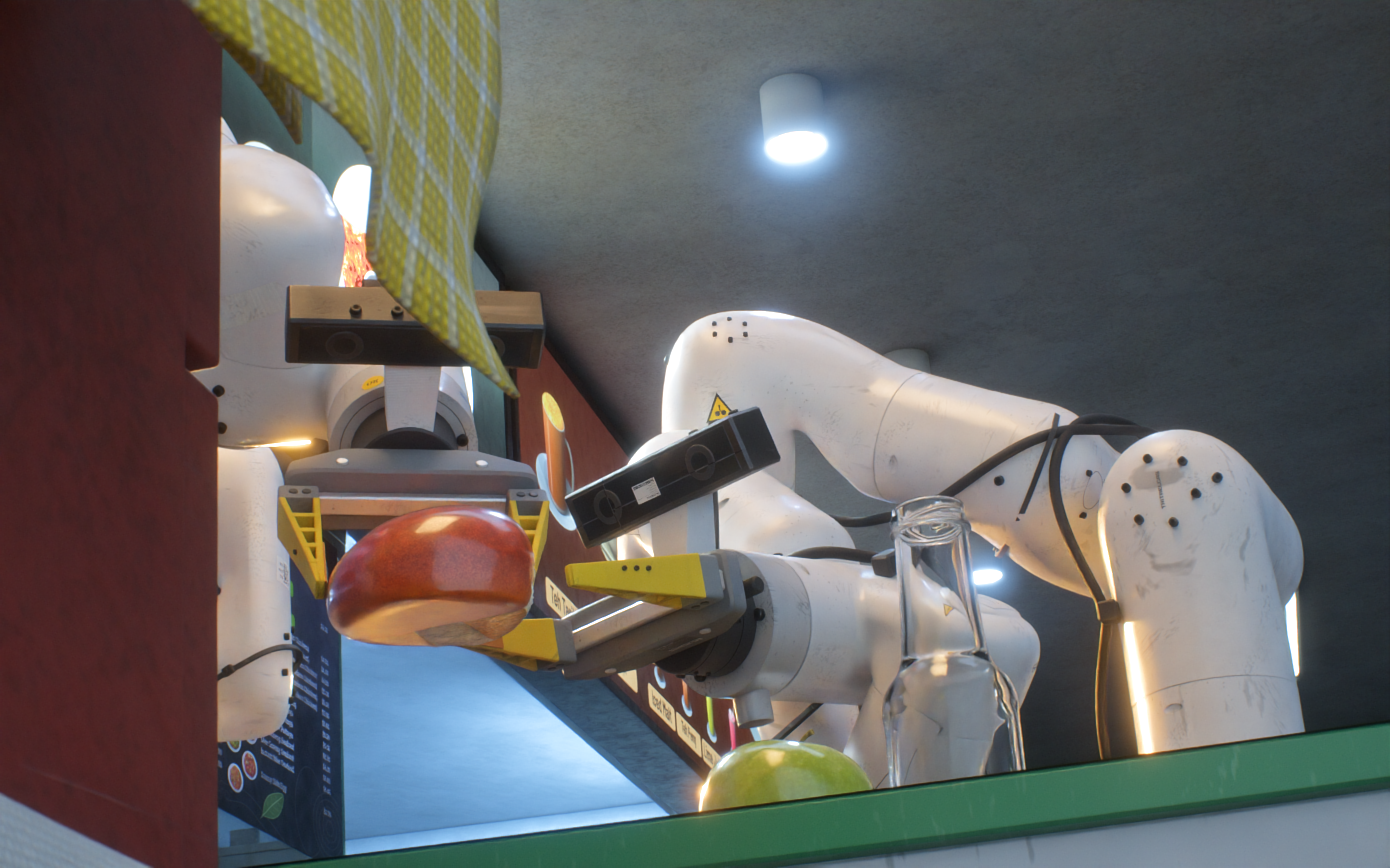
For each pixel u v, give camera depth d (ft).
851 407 4.993
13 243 1.237
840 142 15.569
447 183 1.195
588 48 14.320
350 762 23.786
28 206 1.260
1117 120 15.541
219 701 5.053
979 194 16.354
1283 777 2.607
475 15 1.278
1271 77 15.157
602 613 4.007
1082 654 26.357
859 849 2.694
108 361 1.328
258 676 5.062
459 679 21.503
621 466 19.503
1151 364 19.199
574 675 4.037
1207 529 4.546
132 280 1.376
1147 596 4.570
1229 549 4.539
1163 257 17.433
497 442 16.064
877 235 16.812
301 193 4.216
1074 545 4.698
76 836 0.776
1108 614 4.618
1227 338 18.833
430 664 21.045
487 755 23.876
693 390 4.989
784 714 4.330
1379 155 16.207
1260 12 14.434
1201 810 2.638
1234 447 20.987
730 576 3.821
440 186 1.182
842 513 21.806
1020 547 4.911
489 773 24.506
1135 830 2.658
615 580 3.688
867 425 4.972
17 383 1.218
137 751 1.287
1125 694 27.953
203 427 1.462
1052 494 4.734
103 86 1.376
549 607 16.736
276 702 5.107
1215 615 4.501
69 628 1.232
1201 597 4.516
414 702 22.058
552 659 3.971
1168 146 15.905
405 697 21.897
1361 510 22.722
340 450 3.932
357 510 3.887
